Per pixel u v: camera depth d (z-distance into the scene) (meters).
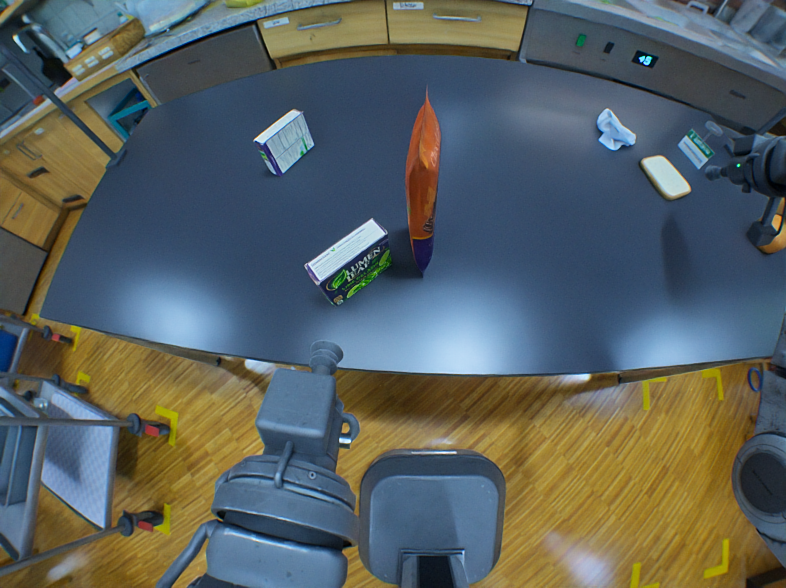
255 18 0.577
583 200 0.369
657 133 0.428
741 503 0.127
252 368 1.087
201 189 0.441
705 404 0.830
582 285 0.323
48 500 0.841
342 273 0.285
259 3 0.569
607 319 0.304
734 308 0.282
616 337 0.295
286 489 0.094
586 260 0.335
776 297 0.274
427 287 0.339
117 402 1.058
